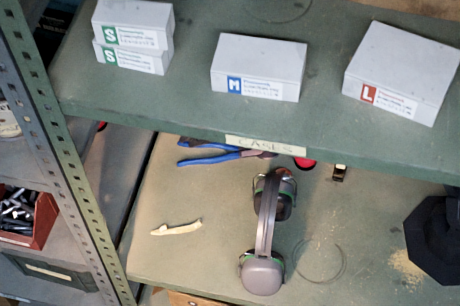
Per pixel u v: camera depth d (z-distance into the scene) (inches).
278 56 37.54
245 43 38.11
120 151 65.00
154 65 38.72
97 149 65.21
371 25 38.33
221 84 38.00
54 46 54.36
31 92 38.33
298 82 36.56
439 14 40.47
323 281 57.50
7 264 73.09
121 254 59.43
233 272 58.20
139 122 38.46
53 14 51.31
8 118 47.47
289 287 57.33
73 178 45.78
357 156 36.20
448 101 37.65
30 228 59.49
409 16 41.01
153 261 58.98
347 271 57.89
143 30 36.97
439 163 35.61
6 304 83.01
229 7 41.90
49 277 70.19
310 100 38.01
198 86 38.79
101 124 65.25
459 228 53.63
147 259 59.10
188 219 60.98
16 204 60.38
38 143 42.97
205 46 40.33
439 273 57.10
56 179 46.51
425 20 40.80
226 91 38.42
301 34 40.56
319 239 59.53
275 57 37.51
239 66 37.26
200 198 62.05
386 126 36.93
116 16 37.20
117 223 61.02
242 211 61.21
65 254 59.61
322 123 37.18
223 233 60.14
